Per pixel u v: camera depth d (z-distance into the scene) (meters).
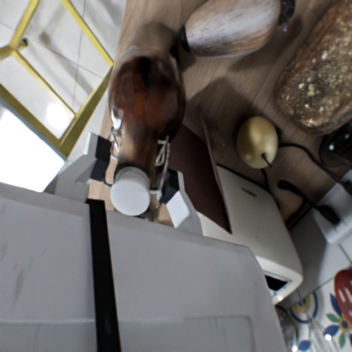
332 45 0.288
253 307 0.123
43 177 0.532
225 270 0.122
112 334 0.063
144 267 0.091
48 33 1.062
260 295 0.130
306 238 0.547
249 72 0.365
